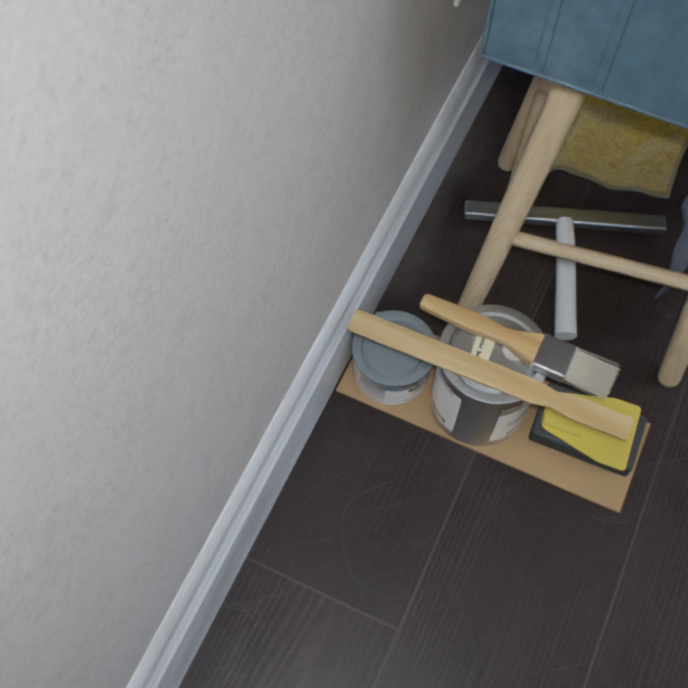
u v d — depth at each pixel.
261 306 0.736
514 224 0.944
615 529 1.015
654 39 0.624
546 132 0.835
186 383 0.642
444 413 1.023
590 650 0.957
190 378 0.646
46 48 0.348
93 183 0.419
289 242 0.738
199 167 0.520
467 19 1.038
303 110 0.645
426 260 1.166
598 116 1.078
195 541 0.831
